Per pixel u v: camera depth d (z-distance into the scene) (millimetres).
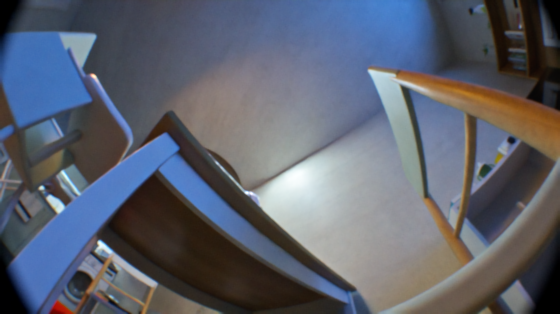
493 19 565
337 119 1943
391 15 1377
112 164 355
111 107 295
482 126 742
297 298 654
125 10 1244
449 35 1355
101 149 334
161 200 365
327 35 1538
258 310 779
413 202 839
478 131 752
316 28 1509
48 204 784
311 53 1628
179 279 604
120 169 168
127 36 1408
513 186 371
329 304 631
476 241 298
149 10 1307
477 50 1058
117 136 318
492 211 415
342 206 1203
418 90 174
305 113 1915
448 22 1235
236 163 2198
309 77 1740
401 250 682
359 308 575
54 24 790
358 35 1519
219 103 1857
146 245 480
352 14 1419
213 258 476
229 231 311
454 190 680
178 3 1322
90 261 986
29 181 148
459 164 750
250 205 364
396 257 672
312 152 2130
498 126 70
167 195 357
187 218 390
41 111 133
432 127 1130
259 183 2336
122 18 1285
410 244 672
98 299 270
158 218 398
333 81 1754
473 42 1052
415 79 174
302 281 412
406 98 236
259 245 364
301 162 2130
